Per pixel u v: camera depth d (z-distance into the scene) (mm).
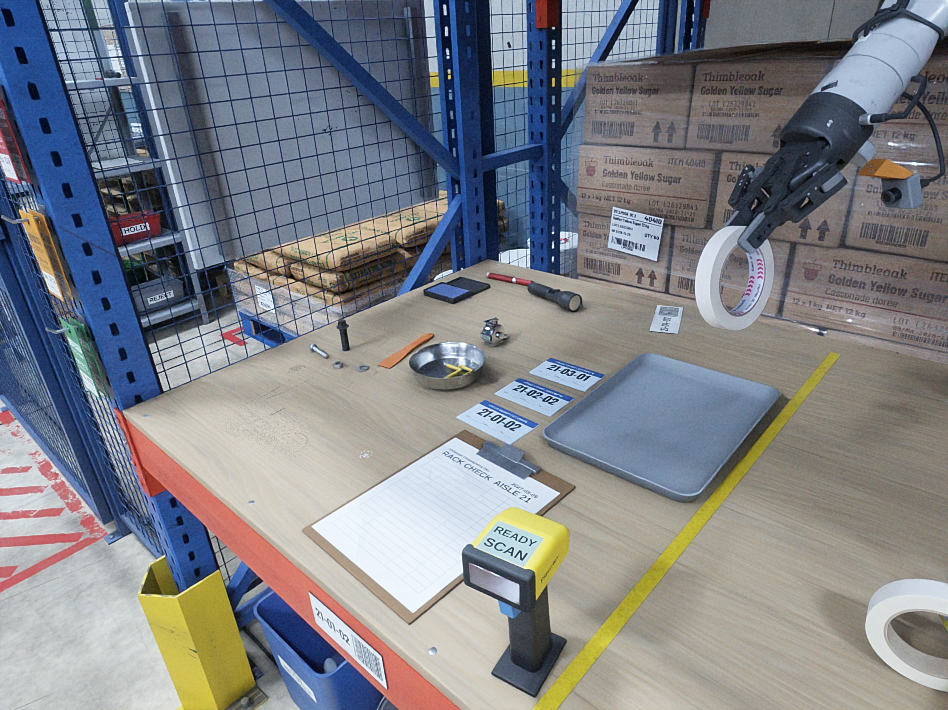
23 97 960
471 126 1680
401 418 1107
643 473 926
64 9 3283
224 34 1363
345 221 1728
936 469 899
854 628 675
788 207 621
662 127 1595
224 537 1020
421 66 1779
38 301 1728
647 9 2485
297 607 889
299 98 1531
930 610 581
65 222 1045
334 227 1706
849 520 819
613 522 842
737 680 630
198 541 1397
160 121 1316
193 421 1141
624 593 736
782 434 997
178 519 1431
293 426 1105
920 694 606
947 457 921
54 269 1093
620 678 640
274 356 1363
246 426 1115
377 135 1690
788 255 1599
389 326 1470
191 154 1379
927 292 1353
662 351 1274
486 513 866
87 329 1136
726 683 628
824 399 1080
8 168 999
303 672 1330
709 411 1063
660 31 2596
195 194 1408
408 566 787
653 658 658
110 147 3608
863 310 1447
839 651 652
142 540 1948
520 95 3283
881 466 912
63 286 1092
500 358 1290
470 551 553
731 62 1446
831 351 1231
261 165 1505
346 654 818
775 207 638
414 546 818
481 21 1827
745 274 1590
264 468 999
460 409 1122
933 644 653
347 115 1643
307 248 2835
